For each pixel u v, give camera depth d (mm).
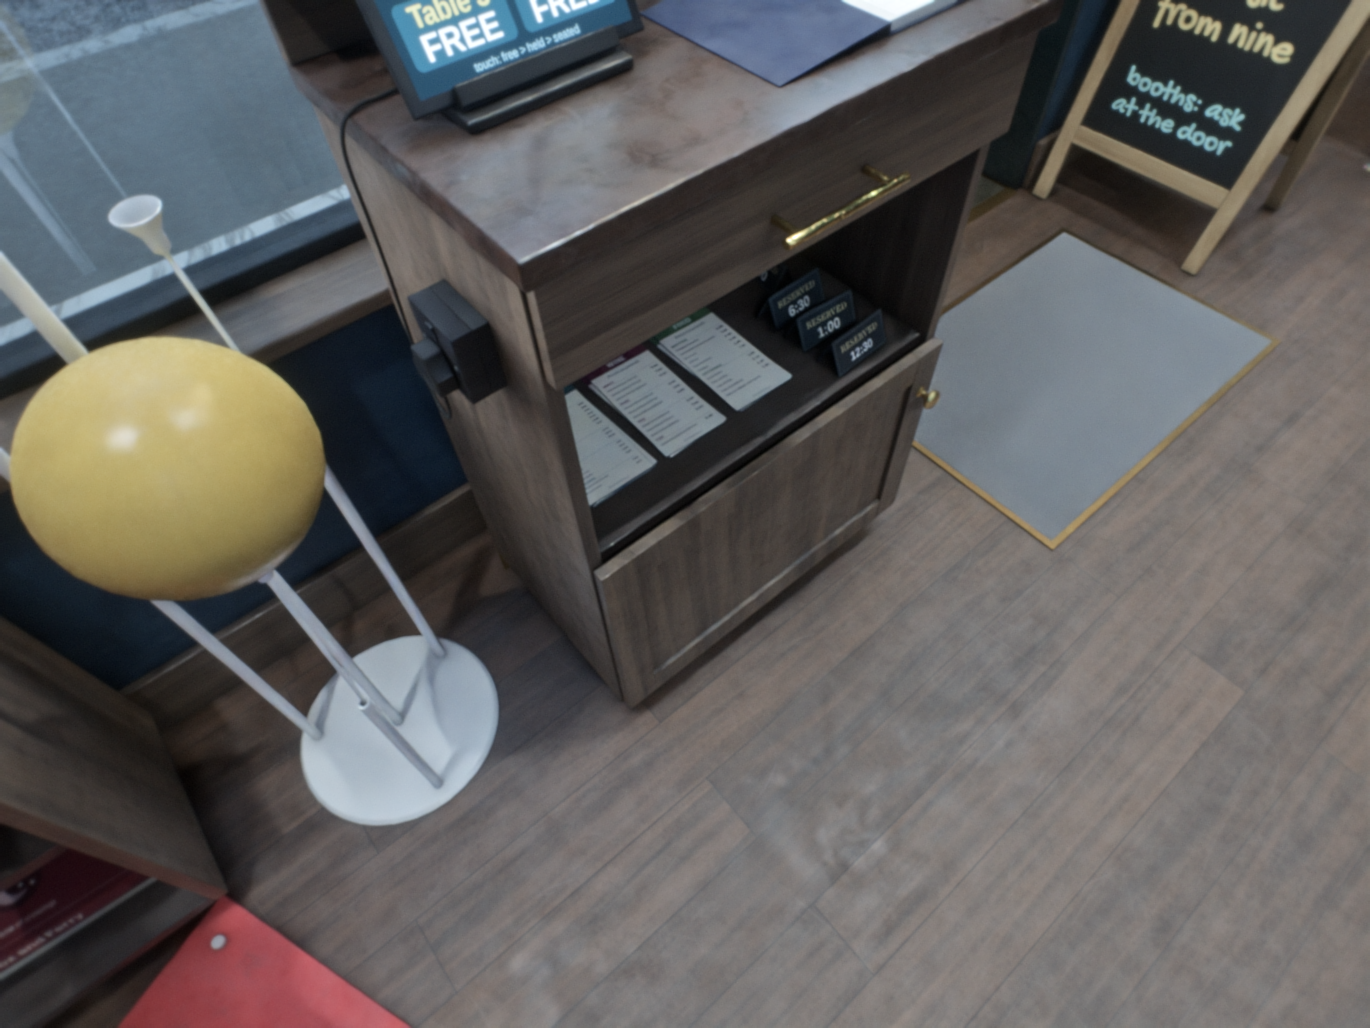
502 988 1157
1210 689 1394
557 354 684
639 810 1300
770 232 772
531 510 1067
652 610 1155
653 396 1155
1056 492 1651
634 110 706
